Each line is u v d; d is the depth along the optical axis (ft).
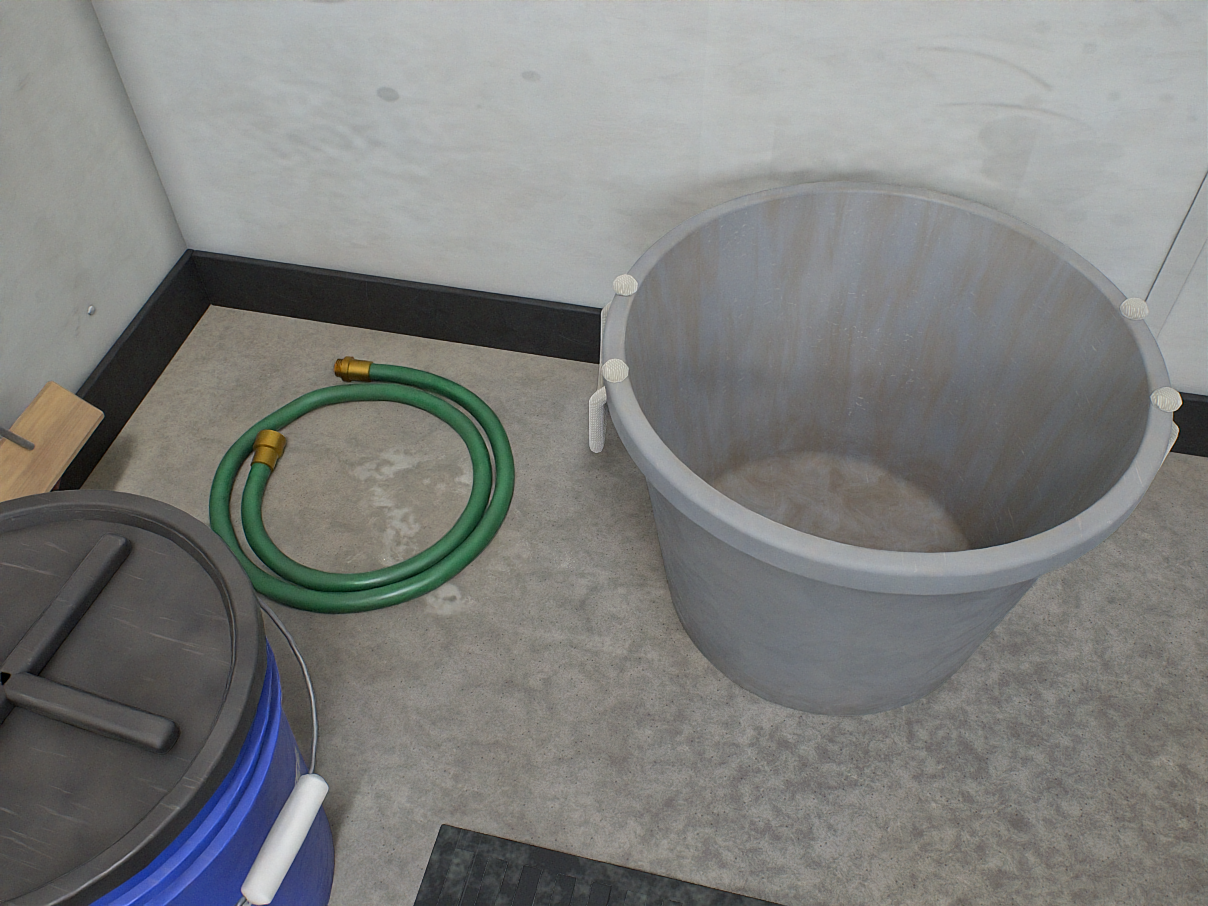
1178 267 3.593
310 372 4.544
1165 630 3.651
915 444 3.928
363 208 4.244
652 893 3.087
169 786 2.098
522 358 4.579
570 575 3.839
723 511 2.573
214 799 2.203
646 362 3.291
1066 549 2.498
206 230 4.539
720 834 3.214
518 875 3.127
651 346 3.313
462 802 3.293
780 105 3.498
